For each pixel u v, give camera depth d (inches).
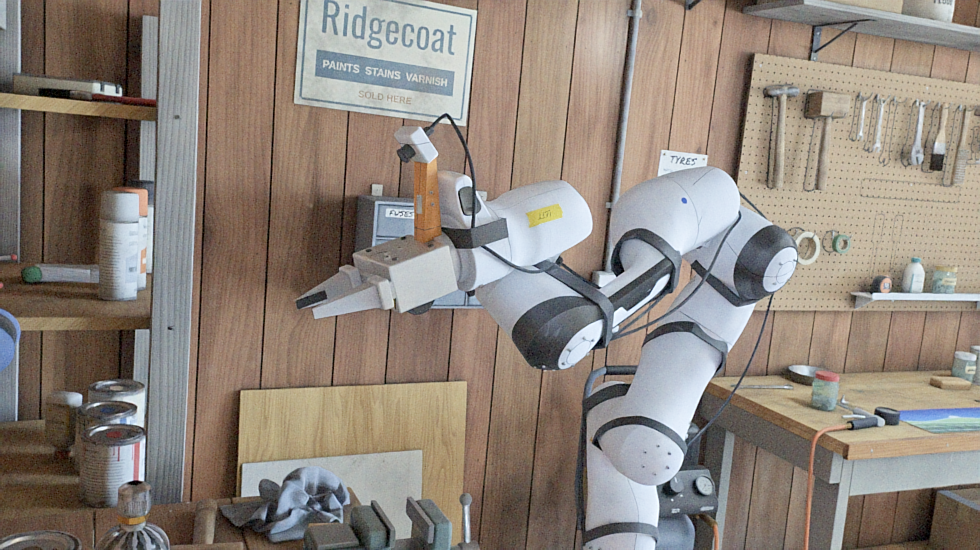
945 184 123.56
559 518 107.84
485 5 93.12
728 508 118.73
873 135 116.73
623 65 101.04
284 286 89.31
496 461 102.90
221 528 57.68
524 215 37.61
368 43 88.65
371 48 88.85
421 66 91.25
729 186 46.66
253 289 88.11
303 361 91.41
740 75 107.86
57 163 79.37
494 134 95.94
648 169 104.78
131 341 84.32
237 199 86.06
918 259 120.34
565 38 97.52
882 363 125.96
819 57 112.28
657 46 102.46
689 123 106.04
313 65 86.82
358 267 36.52
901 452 94.54
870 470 95.94
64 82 67.71
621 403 51.90
